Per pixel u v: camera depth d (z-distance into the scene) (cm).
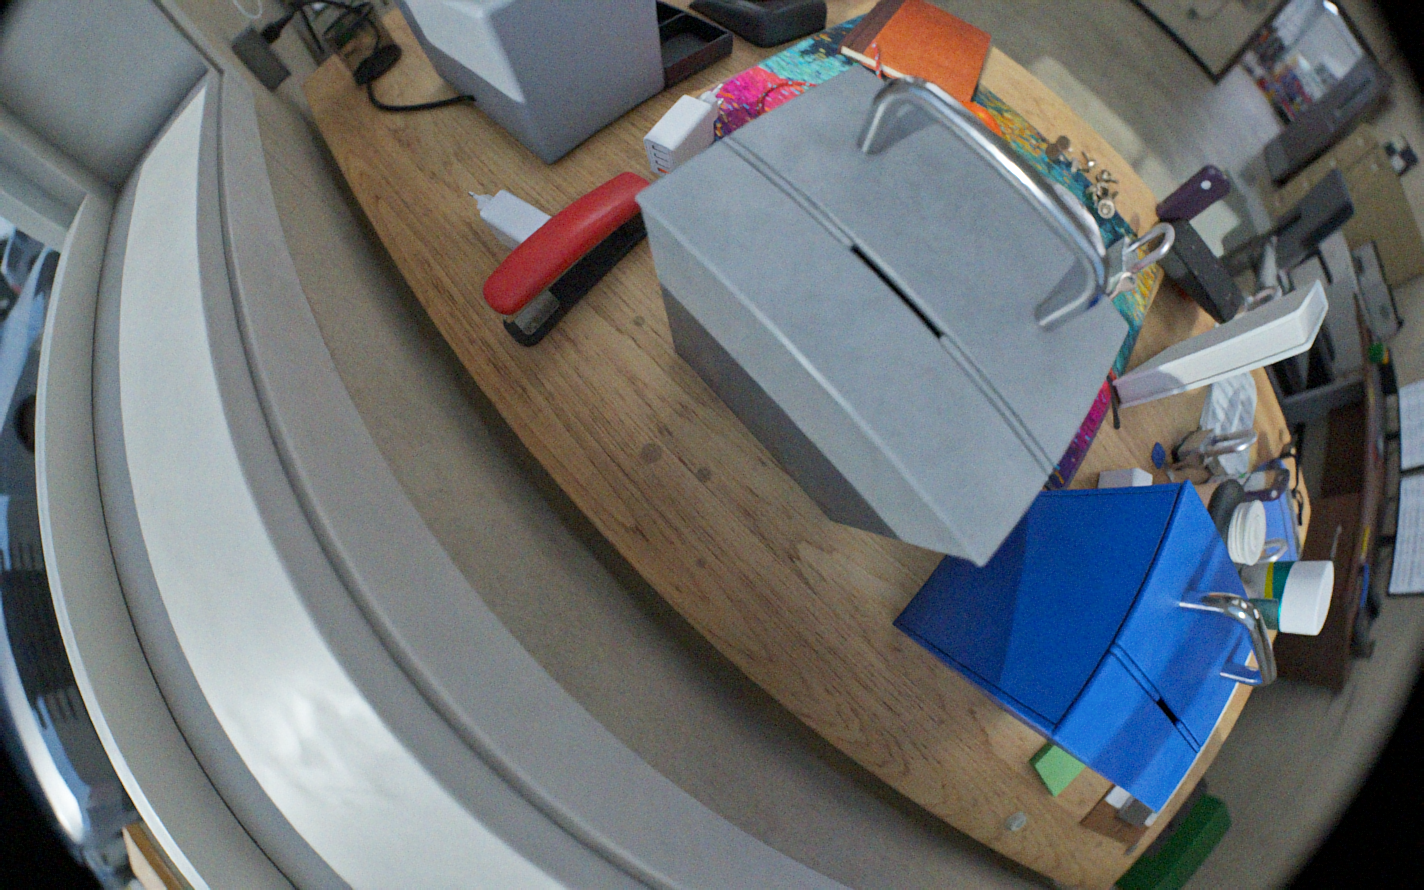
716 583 27.1
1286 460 24.4
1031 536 19.5
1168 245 21.9
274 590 7.7
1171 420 27.7
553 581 22.6
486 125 37.0
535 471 36.7
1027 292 12.6
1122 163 35.2
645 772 12.2
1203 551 9.7
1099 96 134.8
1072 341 12.1
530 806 7.9
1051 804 19.4
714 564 27.4
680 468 28.9
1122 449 27.6
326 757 6.5
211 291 10.8
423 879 5.5
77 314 9.2
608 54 28.3
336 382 16.2
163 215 12.0
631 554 27.7
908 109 14.6
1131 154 125.5
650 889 7.1
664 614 33.1
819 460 19.0
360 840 5.7
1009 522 10.9
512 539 22.6
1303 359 50.0
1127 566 11.6
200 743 5.8
